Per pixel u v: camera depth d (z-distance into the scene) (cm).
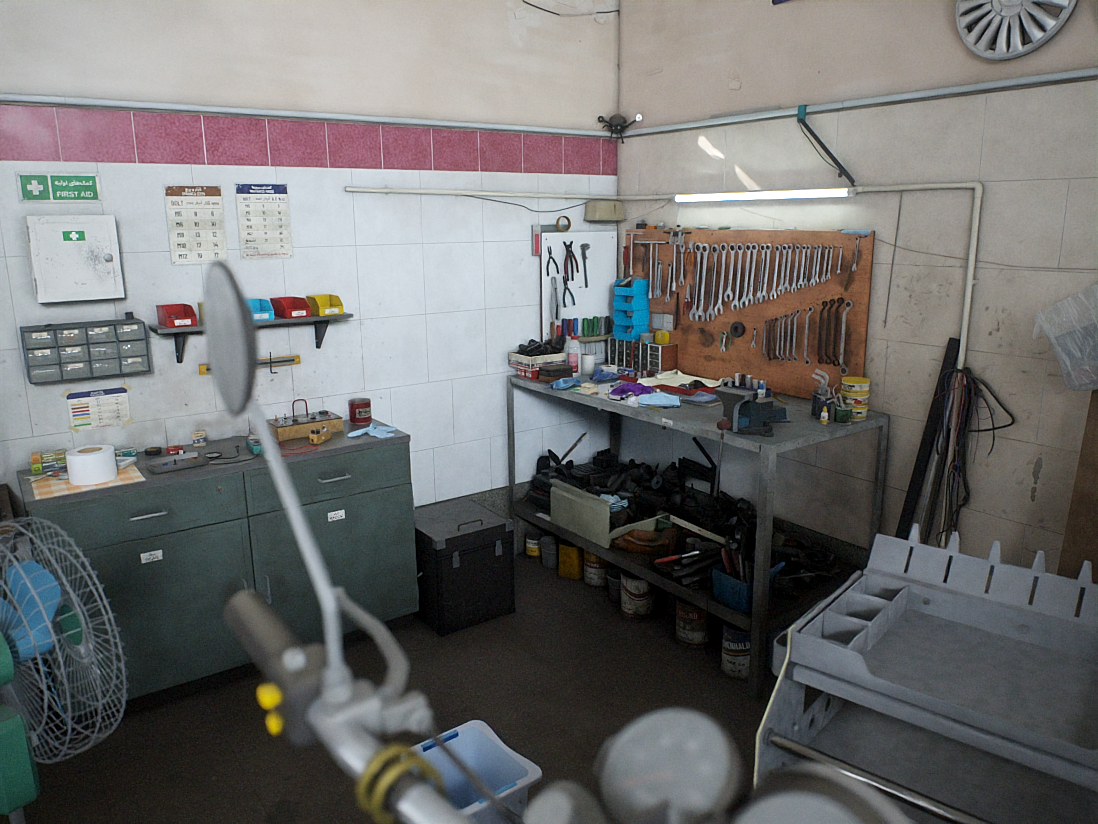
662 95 408.2
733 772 44.4
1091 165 258.7
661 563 351.5
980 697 140.1
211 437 341.6
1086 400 269.7
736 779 44.4
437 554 350.0
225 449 326.9
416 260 381.8
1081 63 257.8
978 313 294.9
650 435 450.1
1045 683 143.9
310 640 334.6
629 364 432.9
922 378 316.0
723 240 384.0
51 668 320.4
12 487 302.3
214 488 301.1
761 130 361.0
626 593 370.9
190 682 315.4
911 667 149.9
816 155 340.2
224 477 302.5
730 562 325.7
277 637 56.7
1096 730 130.4
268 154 334.7
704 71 384.0
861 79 320.1
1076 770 122.4
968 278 293.7
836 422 315.6
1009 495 295.0
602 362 457.2
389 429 352.5
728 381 370.1
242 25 321.1
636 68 420.3
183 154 316.1
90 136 296.9
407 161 370.4
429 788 44.3
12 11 277.7
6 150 282.9
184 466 301.0
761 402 304.1
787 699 156.2
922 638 160.1
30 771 139.6
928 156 301.6
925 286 309.8
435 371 398.3
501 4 384.9
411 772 44.9
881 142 315.9
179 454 317.8
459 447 414.2
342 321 366.1
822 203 341.2
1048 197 270.4
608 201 428.7
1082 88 257.6
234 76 322.8
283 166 339.0
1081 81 257.6
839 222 335.9
